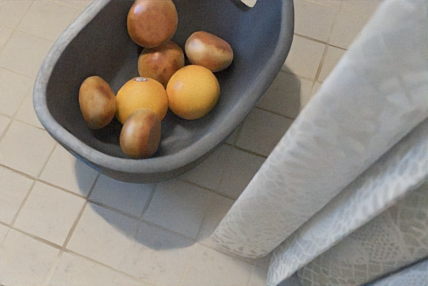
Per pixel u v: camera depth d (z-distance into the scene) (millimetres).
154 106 688
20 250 724
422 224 406
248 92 604
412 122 329
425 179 324
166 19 691
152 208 742
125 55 770
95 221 738
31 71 857
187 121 762
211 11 740
